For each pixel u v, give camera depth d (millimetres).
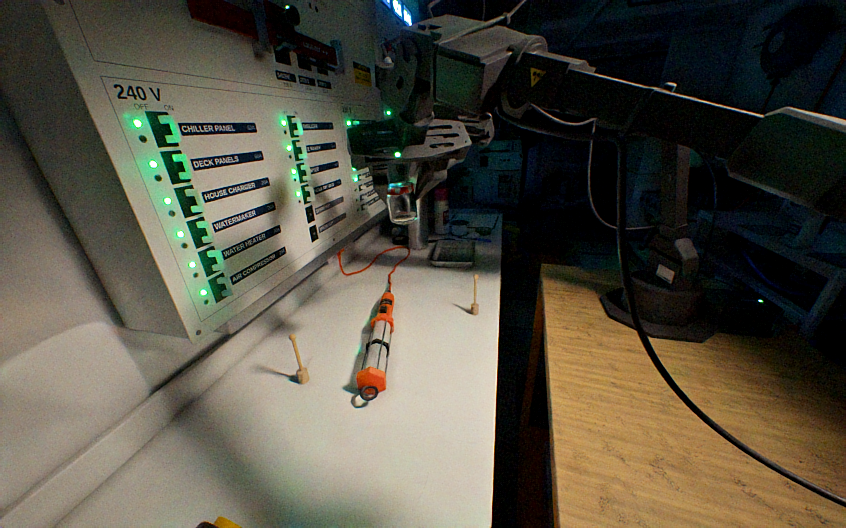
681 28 2638
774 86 2036
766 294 1593
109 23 309
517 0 1805
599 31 2581
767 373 522
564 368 560
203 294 428
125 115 327
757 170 136
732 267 1845
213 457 459
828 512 341
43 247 372
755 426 437
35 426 376
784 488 365
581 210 4630
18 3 276
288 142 576
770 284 1620
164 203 371
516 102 229
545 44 217
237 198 473
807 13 1796
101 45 304
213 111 425
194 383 558
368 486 409
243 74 468
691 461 399
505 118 233
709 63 2616
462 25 244
